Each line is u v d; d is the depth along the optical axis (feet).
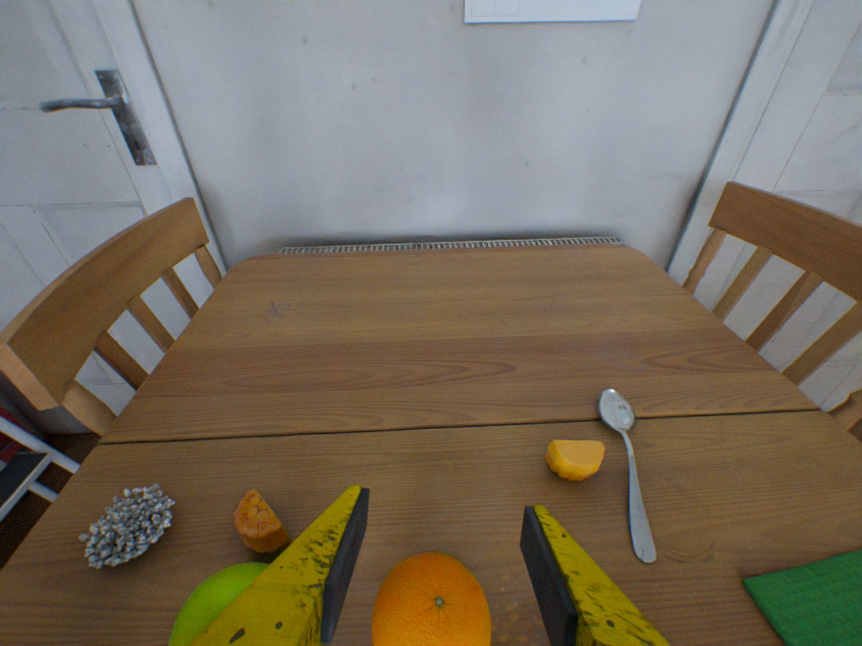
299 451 1.294
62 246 3.073
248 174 2.600
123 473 1.237
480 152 2.587
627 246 2.532
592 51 2.280
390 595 0.766
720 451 1.271
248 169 2.582
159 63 2.216
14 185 2.766
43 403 1.282
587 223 2.927
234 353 1.710
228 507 1.141
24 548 1.056
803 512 1.105
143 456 1.287
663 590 0.955
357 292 2.113
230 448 1.307
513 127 2.505
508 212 2.845
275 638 0.172
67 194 2.820
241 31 2.147
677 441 1.305
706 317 1.879
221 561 1.022
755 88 2.390
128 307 1.803
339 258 2.450
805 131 2.612
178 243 2.137
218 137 2.458
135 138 2.605
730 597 0.941
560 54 2.281
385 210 2.793
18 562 1.027
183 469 1.245
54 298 1.383
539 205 2.825
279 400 1.480
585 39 2.243
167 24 2.114
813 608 0.899
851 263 1.771
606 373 1.574
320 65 2.258
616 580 0.974
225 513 1.127
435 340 1.764
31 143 2.612
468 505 1.136
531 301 2.016
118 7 2.024
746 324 3.630
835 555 1.013
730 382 1.524
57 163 2.693
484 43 2.232
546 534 0.271
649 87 2.405
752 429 1.340
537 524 0.286
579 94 2.410
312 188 2.675
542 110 2.454
